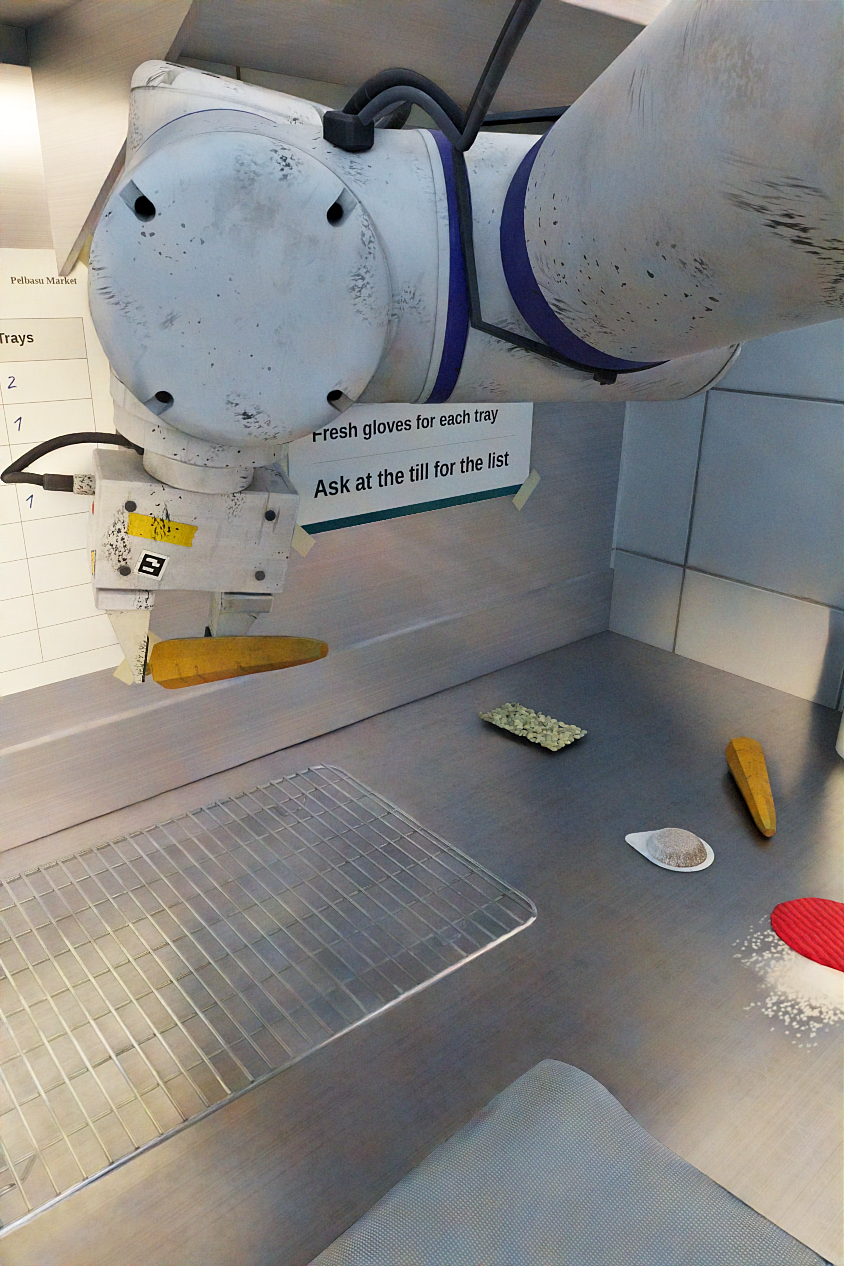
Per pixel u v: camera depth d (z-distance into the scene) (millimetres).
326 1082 492
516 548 982
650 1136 453
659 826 728
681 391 376
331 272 293
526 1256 397
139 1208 425
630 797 768
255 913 621
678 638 1074
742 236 188
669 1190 426
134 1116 471
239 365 303
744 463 958
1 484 609
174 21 426
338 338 305
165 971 544
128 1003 523
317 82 680
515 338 316
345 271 294
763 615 983
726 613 1017
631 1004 549
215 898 635
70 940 593
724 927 615
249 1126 466
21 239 575
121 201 274
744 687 979
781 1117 476
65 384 617
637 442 1051
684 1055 513
